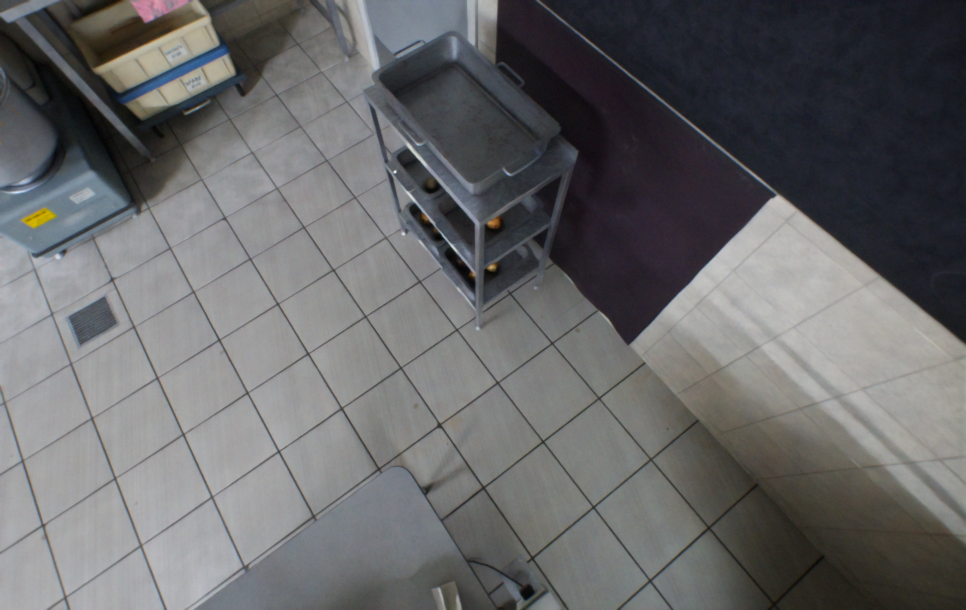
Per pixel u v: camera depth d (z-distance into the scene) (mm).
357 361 2139
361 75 2848
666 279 1606
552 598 1222
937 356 993
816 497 1611
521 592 1261
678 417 1981
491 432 1990
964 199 785
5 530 1919
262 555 1843
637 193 1482
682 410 1992
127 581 1828
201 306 2284
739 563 1766
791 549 1775
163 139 2714
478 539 1833
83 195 2215
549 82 1541
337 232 2415
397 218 2433
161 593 1807
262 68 2908
